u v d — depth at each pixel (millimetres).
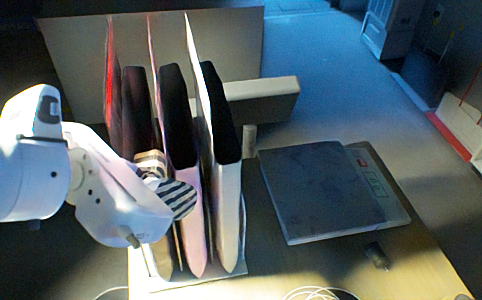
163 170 538
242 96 951
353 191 911
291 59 2925
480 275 1702
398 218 896
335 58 2950
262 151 997
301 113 2467
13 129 342
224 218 669
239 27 1667
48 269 1664
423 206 1963
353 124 2403
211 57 1747
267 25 3301
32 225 361
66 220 1844
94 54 1634
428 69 2476
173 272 813
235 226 694
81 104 1802
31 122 349
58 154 356
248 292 795
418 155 2224
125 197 398
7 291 1592
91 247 1746
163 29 1610
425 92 2540
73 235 1787
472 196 2019
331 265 843
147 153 540
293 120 2416
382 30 2829
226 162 796
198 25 1625
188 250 725
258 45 1748
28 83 2616
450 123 2353
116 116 592
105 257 1712
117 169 439
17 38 2458
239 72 1834
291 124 2388
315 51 3016
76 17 1507
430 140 2318
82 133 477
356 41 3145
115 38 1600
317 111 2486
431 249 879
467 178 2108
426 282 821
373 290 806
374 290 806
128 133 695
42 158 340
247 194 975
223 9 1595
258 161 1059
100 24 1545
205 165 750
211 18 1614
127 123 703
